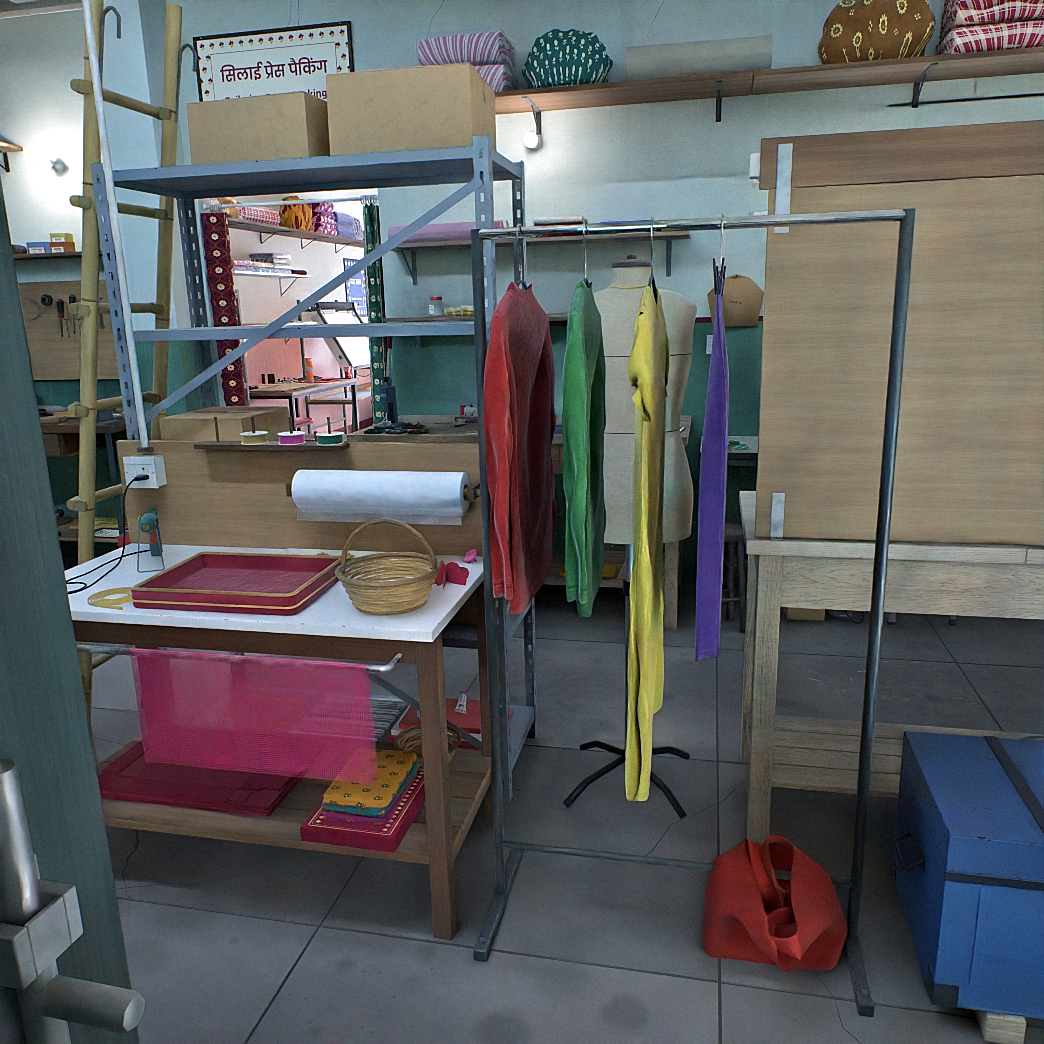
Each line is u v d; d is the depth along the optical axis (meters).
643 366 1.449
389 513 2.273
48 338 4.802
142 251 4.322
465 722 2.632
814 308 1.879
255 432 2.303
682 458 2.256
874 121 3.690
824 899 1.817
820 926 1.784
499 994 1.784
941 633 3.621
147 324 4.413
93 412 2.495
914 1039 1.649
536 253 4.130
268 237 7.986
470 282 4.232
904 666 3.309
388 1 4.000
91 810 0.267
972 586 1.943
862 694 3.086
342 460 2.266
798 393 1.929
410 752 2.178
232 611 1.867
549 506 1.943
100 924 0.272
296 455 2.291
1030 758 1.814
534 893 2.088
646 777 1.658
